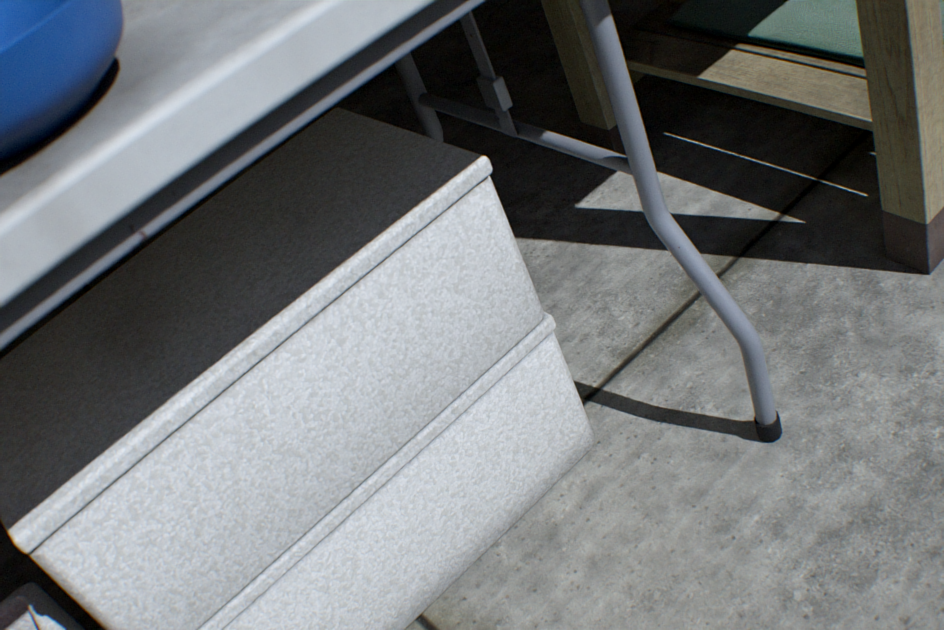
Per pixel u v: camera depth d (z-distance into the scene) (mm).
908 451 1110
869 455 1125
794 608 1018
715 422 1240
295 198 1074
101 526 860
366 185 1044
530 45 2170
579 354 1410
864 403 1182
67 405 931
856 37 1425
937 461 1086
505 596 1152
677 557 1115
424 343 1035
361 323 975
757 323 1340
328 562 1046
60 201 517
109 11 546
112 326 1008
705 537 1122
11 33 639
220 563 957
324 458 999
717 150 1660
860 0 1097
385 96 2215
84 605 881
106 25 544
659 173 1665
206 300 984
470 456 1133
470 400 1103
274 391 935
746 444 1199
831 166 1531
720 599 1057
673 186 1626
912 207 1243
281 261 990
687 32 1637
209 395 890
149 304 1015
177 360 924
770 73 1466
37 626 1081
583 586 1128
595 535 1175
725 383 1281
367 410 1015
